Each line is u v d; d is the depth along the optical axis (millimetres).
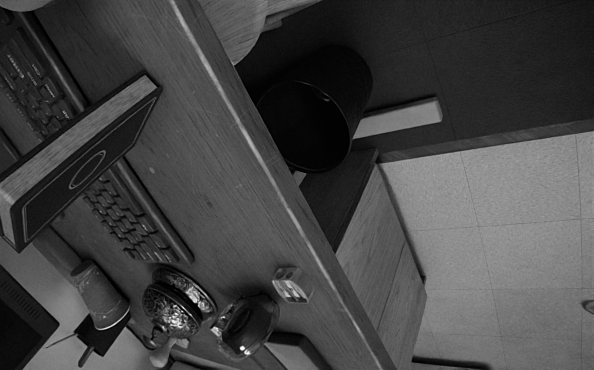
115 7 245
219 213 348
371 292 951
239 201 323
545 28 719
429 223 1210
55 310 771
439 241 1239
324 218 954
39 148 201
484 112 903
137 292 621
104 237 530
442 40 841
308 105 1061
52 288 772
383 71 959
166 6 227
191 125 289
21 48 296
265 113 912
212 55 249
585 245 989
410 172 1120
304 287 342
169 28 238
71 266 639
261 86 1160
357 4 876
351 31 928
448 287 1359
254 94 1192
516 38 760
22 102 356
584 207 923
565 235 1002
